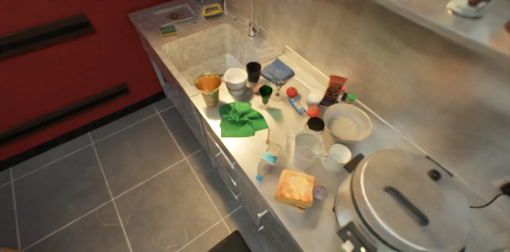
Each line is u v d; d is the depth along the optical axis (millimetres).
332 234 807
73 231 1625
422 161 698
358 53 980
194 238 1609
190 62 1645
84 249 1560
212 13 1612
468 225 594
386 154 713
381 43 877
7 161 1857
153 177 1870
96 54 1714
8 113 1634
